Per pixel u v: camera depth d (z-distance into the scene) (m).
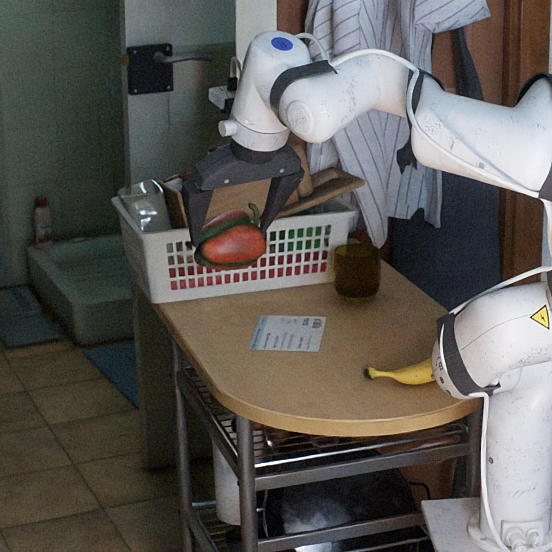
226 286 2.273
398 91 1.551
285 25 2.467
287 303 2.242
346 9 2.279
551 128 1.390
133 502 3.136
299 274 2.324
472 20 2.465
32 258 4.505
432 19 2.399
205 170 1.613
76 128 4.588
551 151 1.383
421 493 2.919
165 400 3.259
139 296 3.151
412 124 1.396
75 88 4.546
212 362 1.991
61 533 2.974
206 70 3.083
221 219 1.721
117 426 3.541
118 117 4.652
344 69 1.526
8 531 2.969
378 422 1.806
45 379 3.833
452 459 2.934
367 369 1.934
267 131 1.573
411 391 1.898
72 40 4.493
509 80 2.704
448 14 2.391
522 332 1.513
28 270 4.640
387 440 2.846
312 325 2.143
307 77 1.498
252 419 1.850
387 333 2.115
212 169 1.611
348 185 2.398
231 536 2.268
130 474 3.275
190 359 2.044
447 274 2.683
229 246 1.698
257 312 2.199
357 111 1.531
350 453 2.154
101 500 3.138
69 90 4.538
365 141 2.479
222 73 3.105
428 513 1.817
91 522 3.031
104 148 4.658
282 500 2.094
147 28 2.982
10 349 4.049
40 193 4.587
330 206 2.408
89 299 4.089
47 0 4.410
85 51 4.527
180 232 2.191
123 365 3.938
